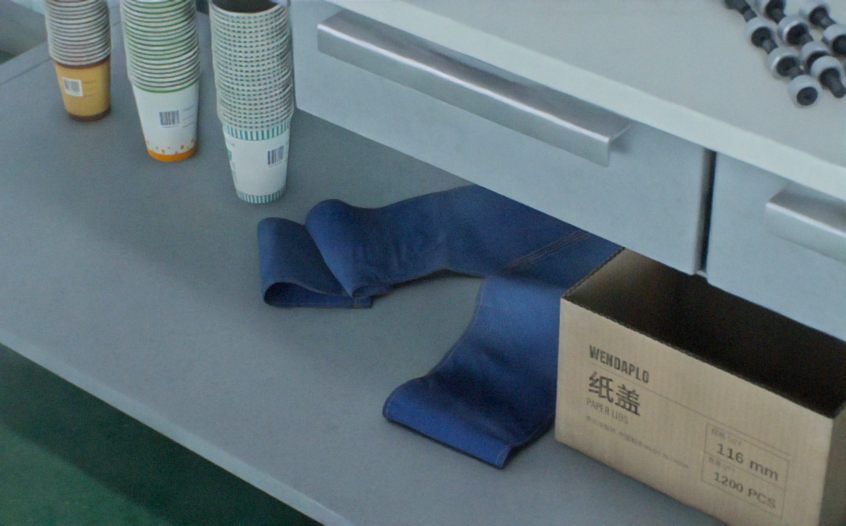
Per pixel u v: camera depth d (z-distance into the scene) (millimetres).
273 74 2283
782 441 1829
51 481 2367
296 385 2111
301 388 2107
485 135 1568
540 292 2162
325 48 1588
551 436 2041
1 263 2296
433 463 2008
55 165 2465
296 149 2490
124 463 2393
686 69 1443
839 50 1446
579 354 1949
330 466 2006
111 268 2286
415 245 2313
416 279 2264
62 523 2308
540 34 1487
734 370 2115
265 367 2136
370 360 2145
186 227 2352
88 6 2447
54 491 2353
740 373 2111
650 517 1941
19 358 2559
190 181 2433
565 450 2023
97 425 2450
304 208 2383
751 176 1415
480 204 2382
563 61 1454
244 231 2345
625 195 1502
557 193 1547
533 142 1538
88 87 2514
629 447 1966
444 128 1594
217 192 2413
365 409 2078
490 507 1955
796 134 1370
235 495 2345
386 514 1948
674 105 1404
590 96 1450
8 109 2574
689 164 1447
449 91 1521
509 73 1518
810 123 1381
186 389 2107
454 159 1604
